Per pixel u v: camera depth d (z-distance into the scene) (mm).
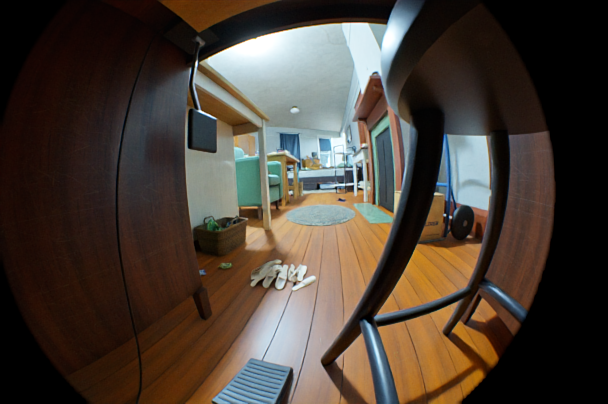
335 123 7069
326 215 1523
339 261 649
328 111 5676
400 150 999
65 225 102
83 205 135
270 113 5805
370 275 499
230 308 405
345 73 3169
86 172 140
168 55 256
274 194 1806
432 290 306
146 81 223
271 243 939
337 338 187
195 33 223
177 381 140
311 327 319
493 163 84
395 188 1204
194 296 342
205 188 955
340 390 133
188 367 184
